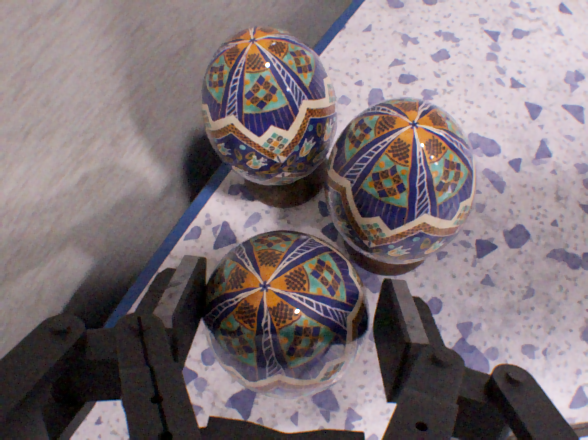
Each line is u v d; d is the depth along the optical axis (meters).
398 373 0.116
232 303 0.123
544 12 0.265
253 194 0.235
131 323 0.102
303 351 0.123
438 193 0.137
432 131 0.133
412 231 0.147
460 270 0.211
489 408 0.098
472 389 0.102
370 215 0.148
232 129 0.167
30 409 0.079
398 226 0.146
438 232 0.149
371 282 0.214
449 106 0.245
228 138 0.171
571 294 0.198
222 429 0.081
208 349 0.212
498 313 0.201
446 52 0.259
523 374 0.098
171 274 0.137
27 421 0.078
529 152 0.228
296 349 0.122
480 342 0.197
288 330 0.120
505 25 0.263
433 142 0.132
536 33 0.258
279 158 0.176
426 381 0.097
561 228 0.211
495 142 0.233
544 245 0.209
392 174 0.136
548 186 0.220
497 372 0.101
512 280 0.205
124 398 0.076
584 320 0.193
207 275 0.226
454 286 0.208
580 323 0.192
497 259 0.210
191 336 0.133
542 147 0.228
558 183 0.220
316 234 0.227
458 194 0.141
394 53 0.263
